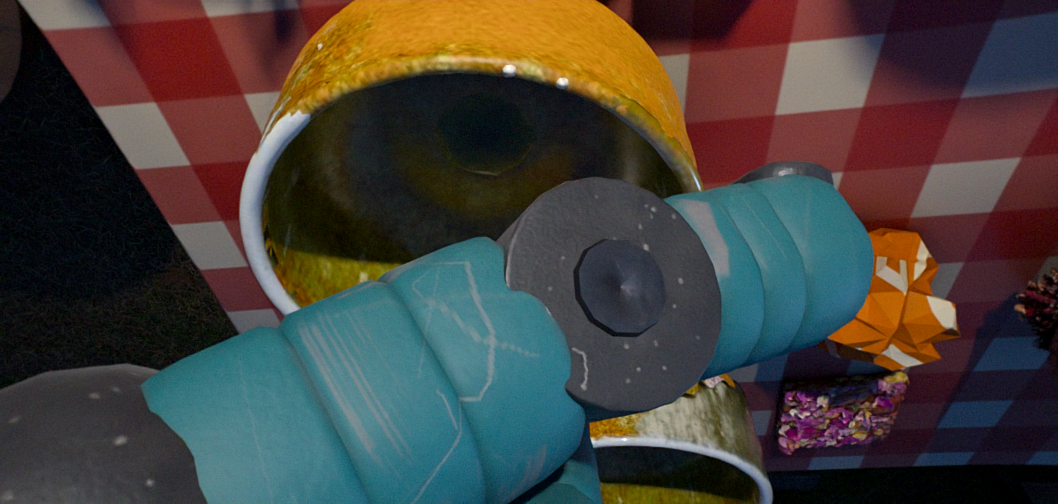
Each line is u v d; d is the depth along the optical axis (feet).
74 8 0.692
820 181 0.197
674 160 0.519
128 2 0.687
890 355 0.906
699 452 0.838
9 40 1.756
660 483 1.179
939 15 0.696
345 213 0.772
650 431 0.833
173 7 0.690
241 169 0.835
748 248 0.173
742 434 0.897
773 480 7.447
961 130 0.794
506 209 0.821
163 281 5.311
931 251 0.934
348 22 0.548
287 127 0.502
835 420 1.190
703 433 0.850
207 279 0.977
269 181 0.561
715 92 0.757
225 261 0.950
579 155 0.764
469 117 0.728
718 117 0.780
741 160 0.824
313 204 0.728
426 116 0.728
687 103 0.767
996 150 0.815
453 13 0.502
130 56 0.729
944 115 0.780
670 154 0.515
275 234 0.626
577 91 0.477
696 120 0.783
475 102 0.715
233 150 0.815
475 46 0.472
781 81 0.748
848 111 0.776
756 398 1.192
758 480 0.890
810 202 0.187
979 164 0.829
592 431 0.841
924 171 0.836
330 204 0.754
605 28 0.552
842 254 0.182
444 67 0.464
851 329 0.855
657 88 0.551
